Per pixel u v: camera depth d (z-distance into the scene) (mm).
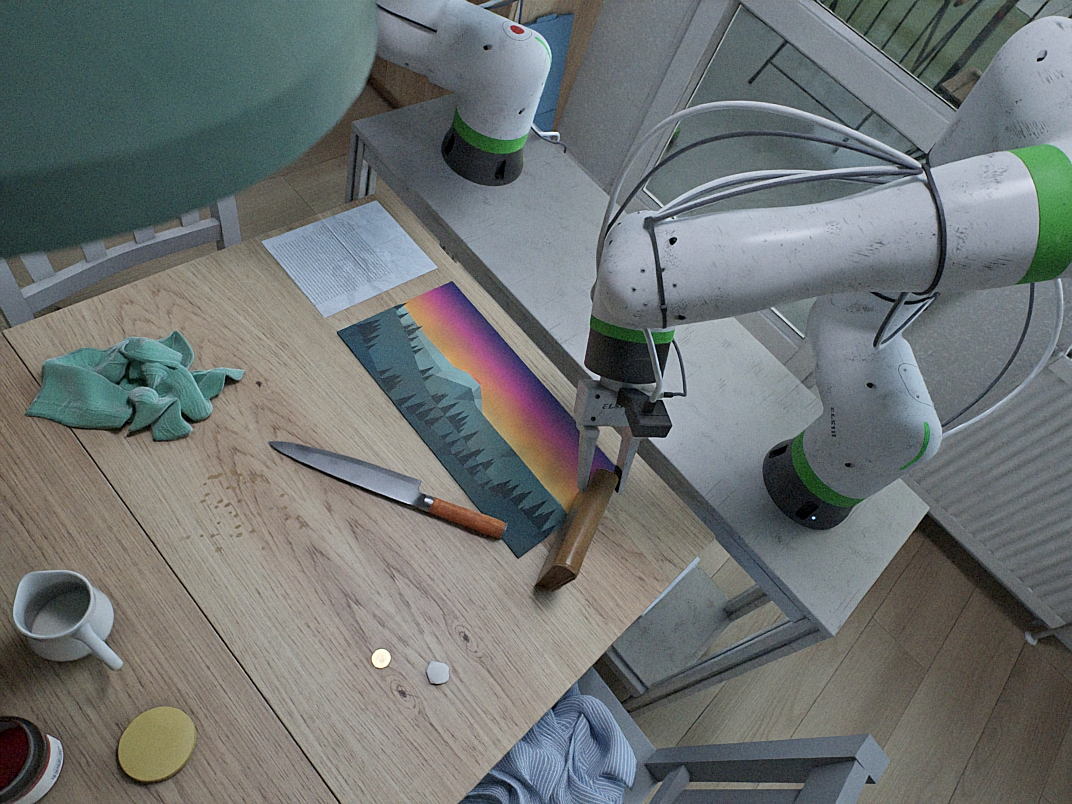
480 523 919
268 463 903
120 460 852
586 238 1295
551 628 899
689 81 2083
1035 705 1967
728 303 669
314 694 781
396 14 1094
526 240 1246
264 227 2054
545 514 978
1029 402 1726
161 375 880
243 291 1028
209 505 854
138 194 202
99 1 177
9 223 186
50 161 182
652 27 2096
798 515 1086
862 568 1084
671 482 1109
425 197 1228
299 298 1050
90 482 828
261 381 961
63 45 175
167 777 697
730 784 1609
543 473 1011
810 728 1737
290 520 874
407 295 1112
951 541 2196
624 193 2445
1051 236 606
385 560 882
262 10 212
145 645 758
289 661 791
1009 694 1961
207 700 748
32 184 182
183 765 706
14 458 818
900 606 2009
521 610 900
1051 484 1784
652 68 2161
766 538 1061
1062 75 675
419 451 975
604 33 2220
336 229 1140
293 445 922
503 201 1282
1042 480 1790
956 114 798
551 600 918
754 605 1584
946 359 1957
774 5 1809
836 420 985
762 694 1747
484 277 1210
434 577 889
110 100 186
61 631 717
